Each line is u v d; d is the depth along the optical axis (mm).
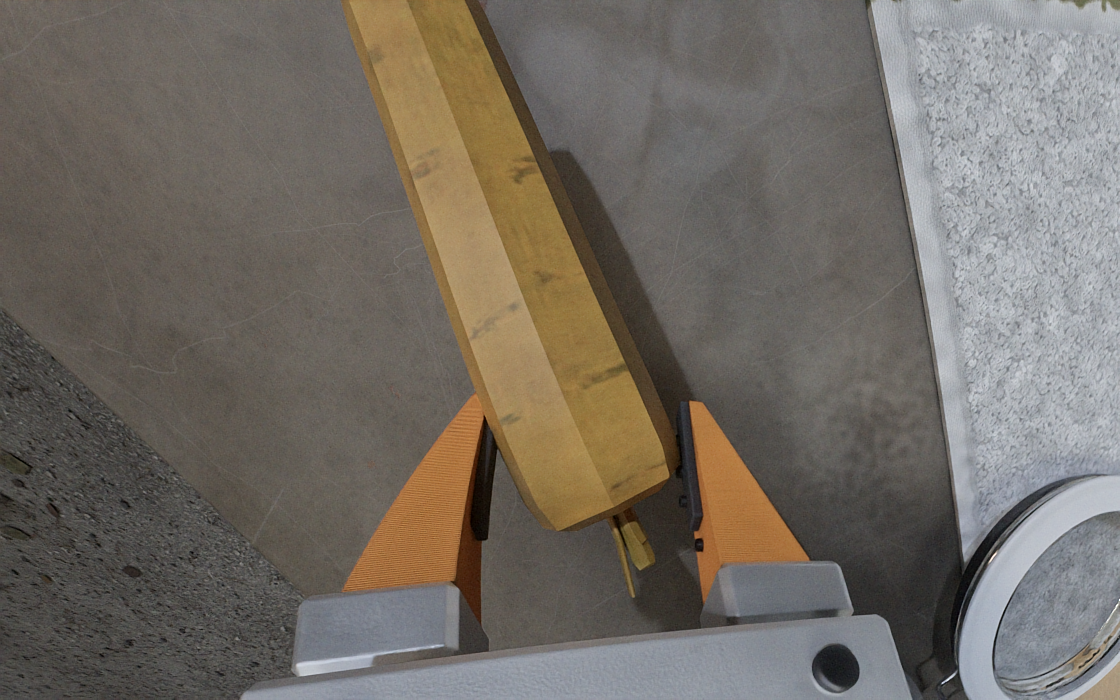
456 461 54
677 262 96
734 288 107
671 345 112
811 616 75
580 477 63
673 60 59
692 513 78
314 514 93
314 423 78
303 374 69
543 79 52
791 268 107
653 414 70
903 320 127
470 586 55
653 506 146
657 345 111
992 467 172
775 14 57
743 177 85
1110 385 158
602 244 85
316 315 63
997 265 117
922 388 146
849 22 61
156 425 53
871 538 185
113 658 514
